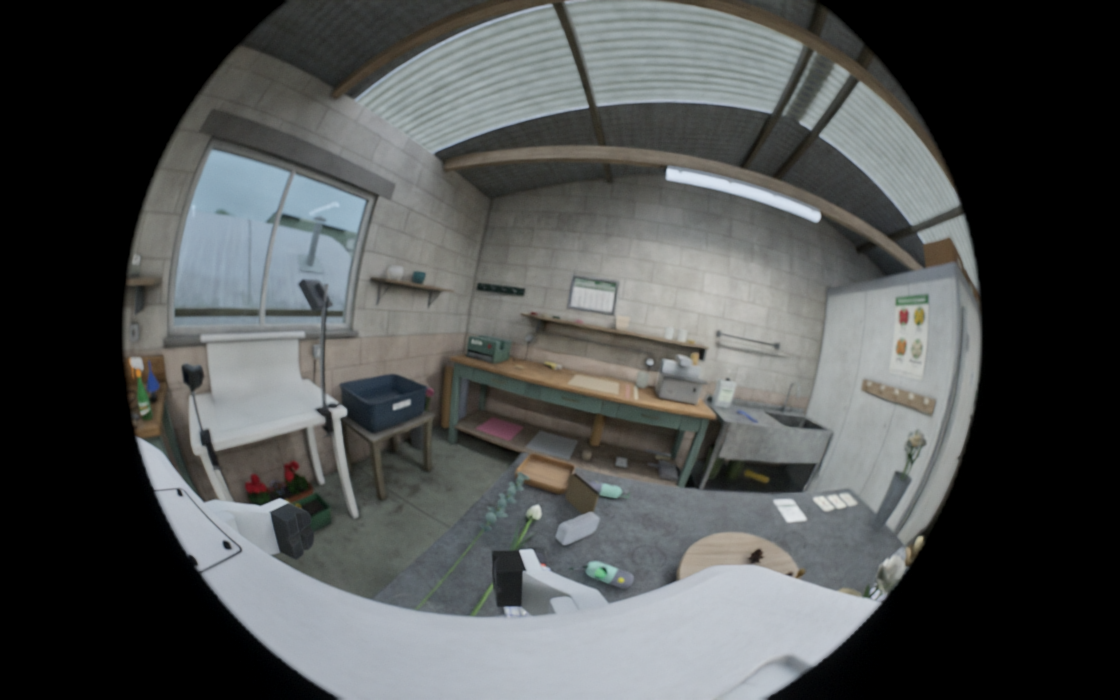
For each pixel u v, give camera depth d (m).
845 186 1.098
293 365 1.062
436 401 2.615
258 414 0.634
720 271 2.203
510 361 2.558
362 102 0.983
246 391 0.699
